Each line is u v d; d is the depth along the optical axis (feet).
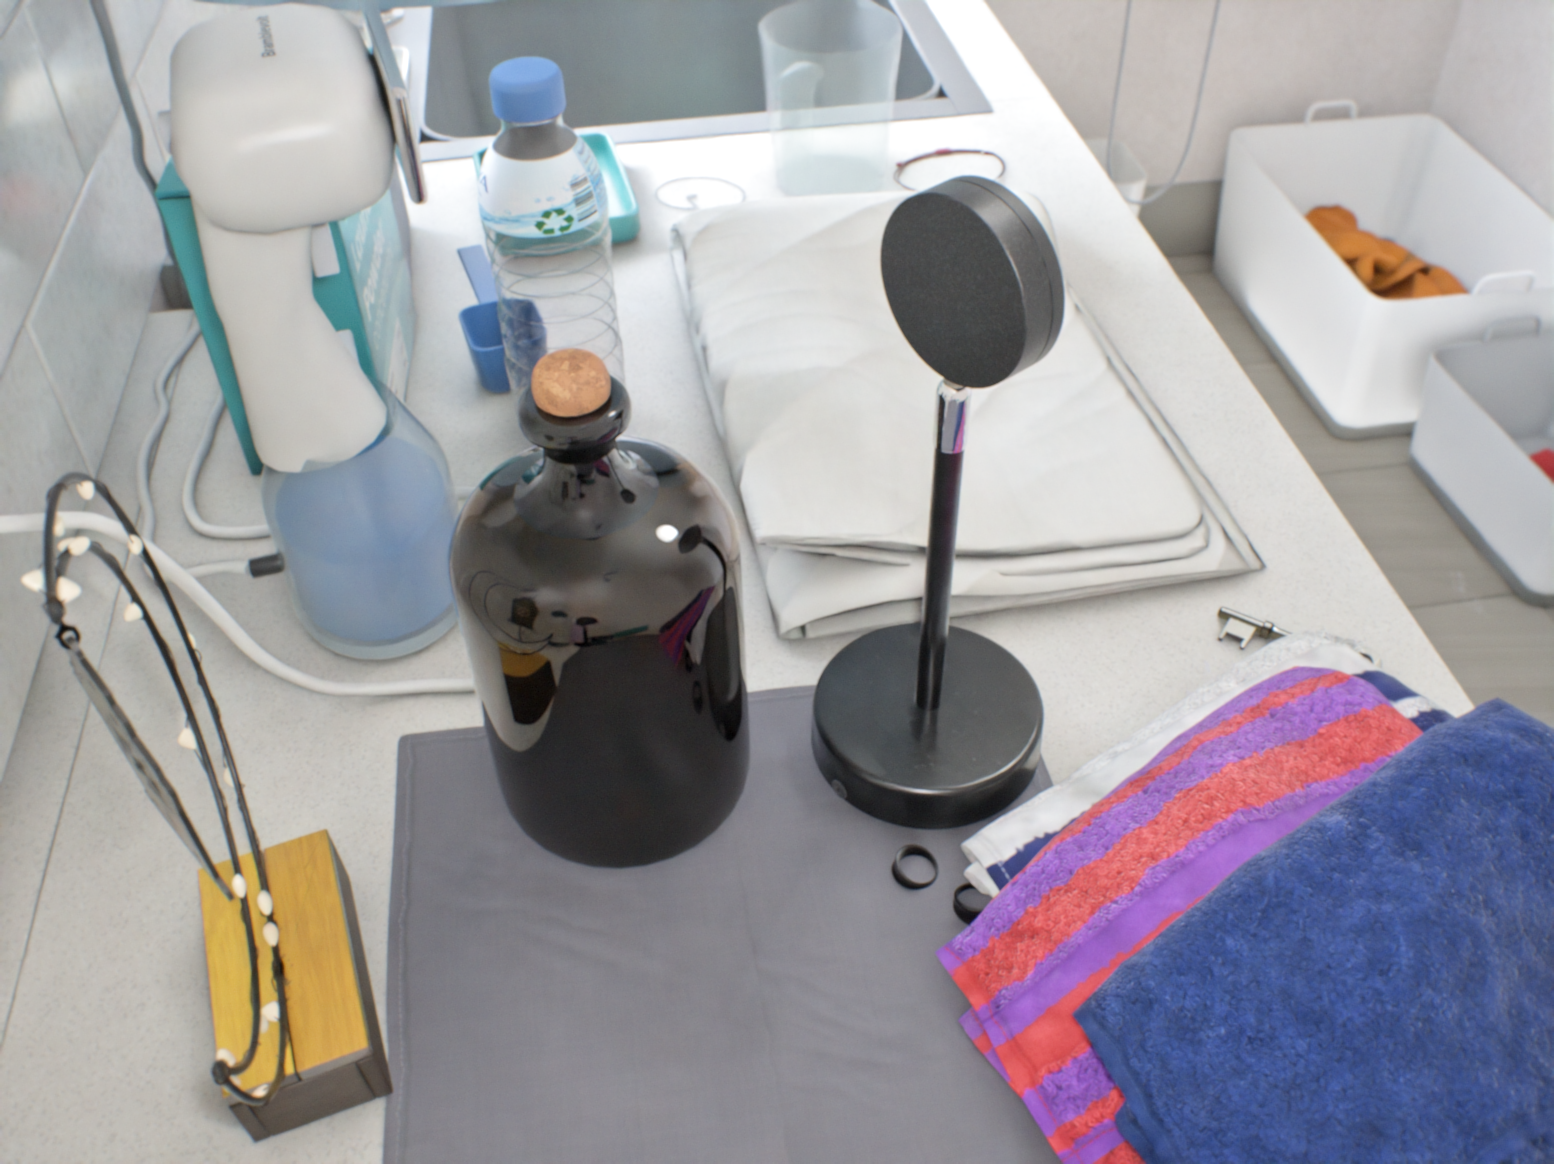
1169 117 8.107
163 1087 1.653
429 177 3.314
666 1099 1.632
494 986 1.745
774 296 2.598
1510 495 6.368
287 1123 1.598
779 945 1.781
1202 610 2.216
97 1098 1.643
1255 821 1.648
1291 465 2.478
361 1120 1.621
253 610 2.247
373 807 1.955
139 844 1.913
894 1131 1.600
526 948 1.784
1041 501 2.310
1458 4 7.896
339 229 2.200
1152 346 2.754
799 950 1.775
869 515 2.177
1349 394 7.159
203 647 2.188
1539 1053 1.434
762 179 3.278
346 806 1.957
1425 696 2.076
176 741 2.047
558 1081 1.650
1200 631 2.182
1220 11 7.710
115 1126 1.617
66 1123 1.620
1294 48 7.930
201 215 1.755
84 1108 1.633
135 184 2.896
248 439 2.442
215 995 1.615
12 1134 1.610
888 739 1.914
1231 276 8.318
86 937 1.805
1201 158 8.324
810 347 2.461
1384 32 7.947
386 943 1.795
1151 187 8.380
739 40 5.072
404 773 1.995
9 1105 1.636
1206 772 1.711
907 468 2.279
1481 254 7.870
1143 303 2.868
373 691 2.080
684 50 5.064
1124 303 2.869
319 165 1.617
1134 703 2.076
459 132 4.333
